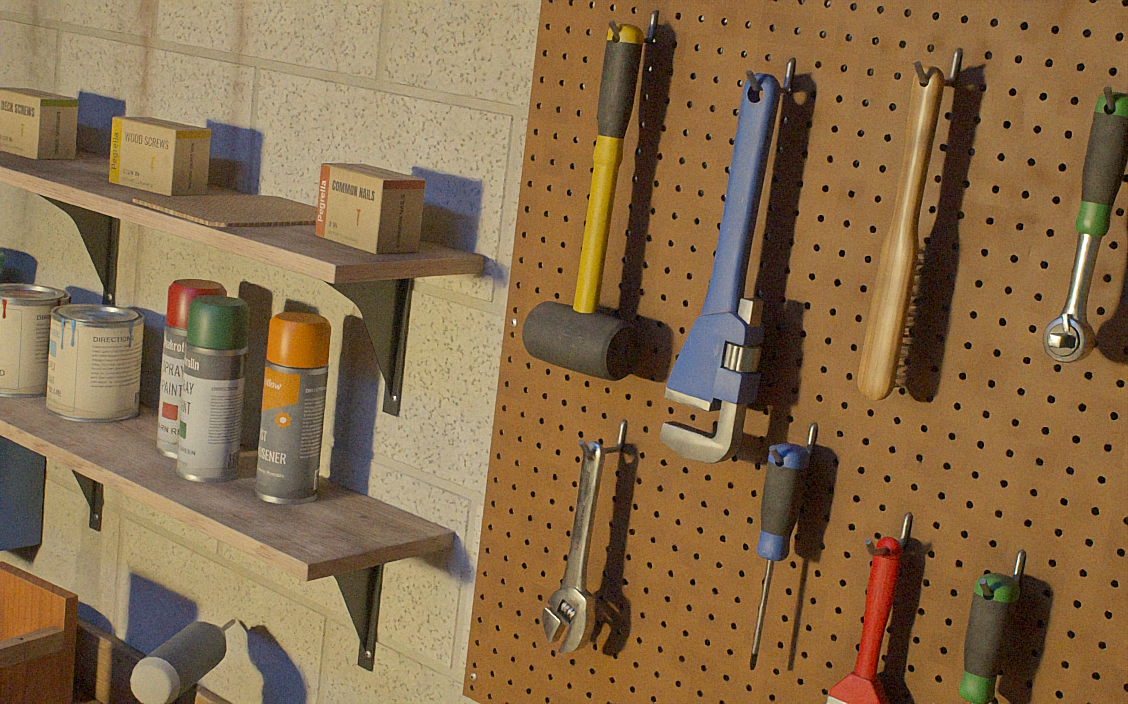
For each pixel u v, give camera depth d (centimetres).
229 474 188.8
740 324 143.5
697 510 155.9
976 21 133.3
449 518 181.5
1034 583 134.2
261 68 195.8
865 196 141.3
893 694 143.7
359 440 190.2
